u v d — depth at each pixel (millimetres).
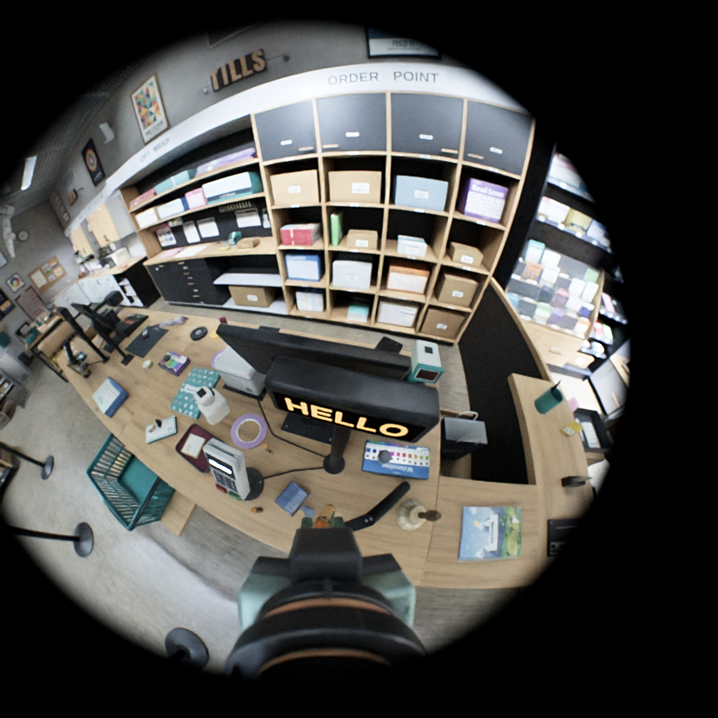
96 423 1682
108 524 970
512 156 518
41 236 2735
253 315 2598
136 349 981
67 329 2087
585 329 841
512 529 248
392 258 1672
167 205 1848
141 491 701
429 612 483
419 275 1513
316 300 2164
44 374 2541
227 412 640
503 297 956
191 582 756
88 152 1525
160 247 2725
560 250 824
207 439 594
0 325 2224
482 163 657
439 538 314
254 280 2225
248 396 693
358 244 1478
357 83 590
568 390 1103
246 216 1973
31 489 1023
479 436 605
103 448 679
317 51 595
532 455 360
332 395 193
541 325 1112
